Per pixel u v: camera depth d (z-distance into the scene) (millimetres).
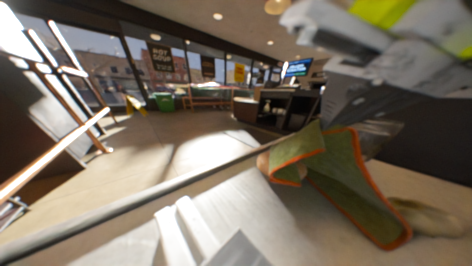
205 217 119
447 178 800
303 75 1392
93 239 99
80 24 2048
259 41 3534
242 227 112
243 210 128
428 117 777
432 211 104
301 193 154
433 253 99
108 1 2055
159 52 2844
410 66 59
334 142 121
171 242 80
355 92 77
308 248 99
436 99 735
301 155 114
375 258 94
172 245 79
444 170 798
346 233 111
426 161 841
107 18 2118
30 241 90
